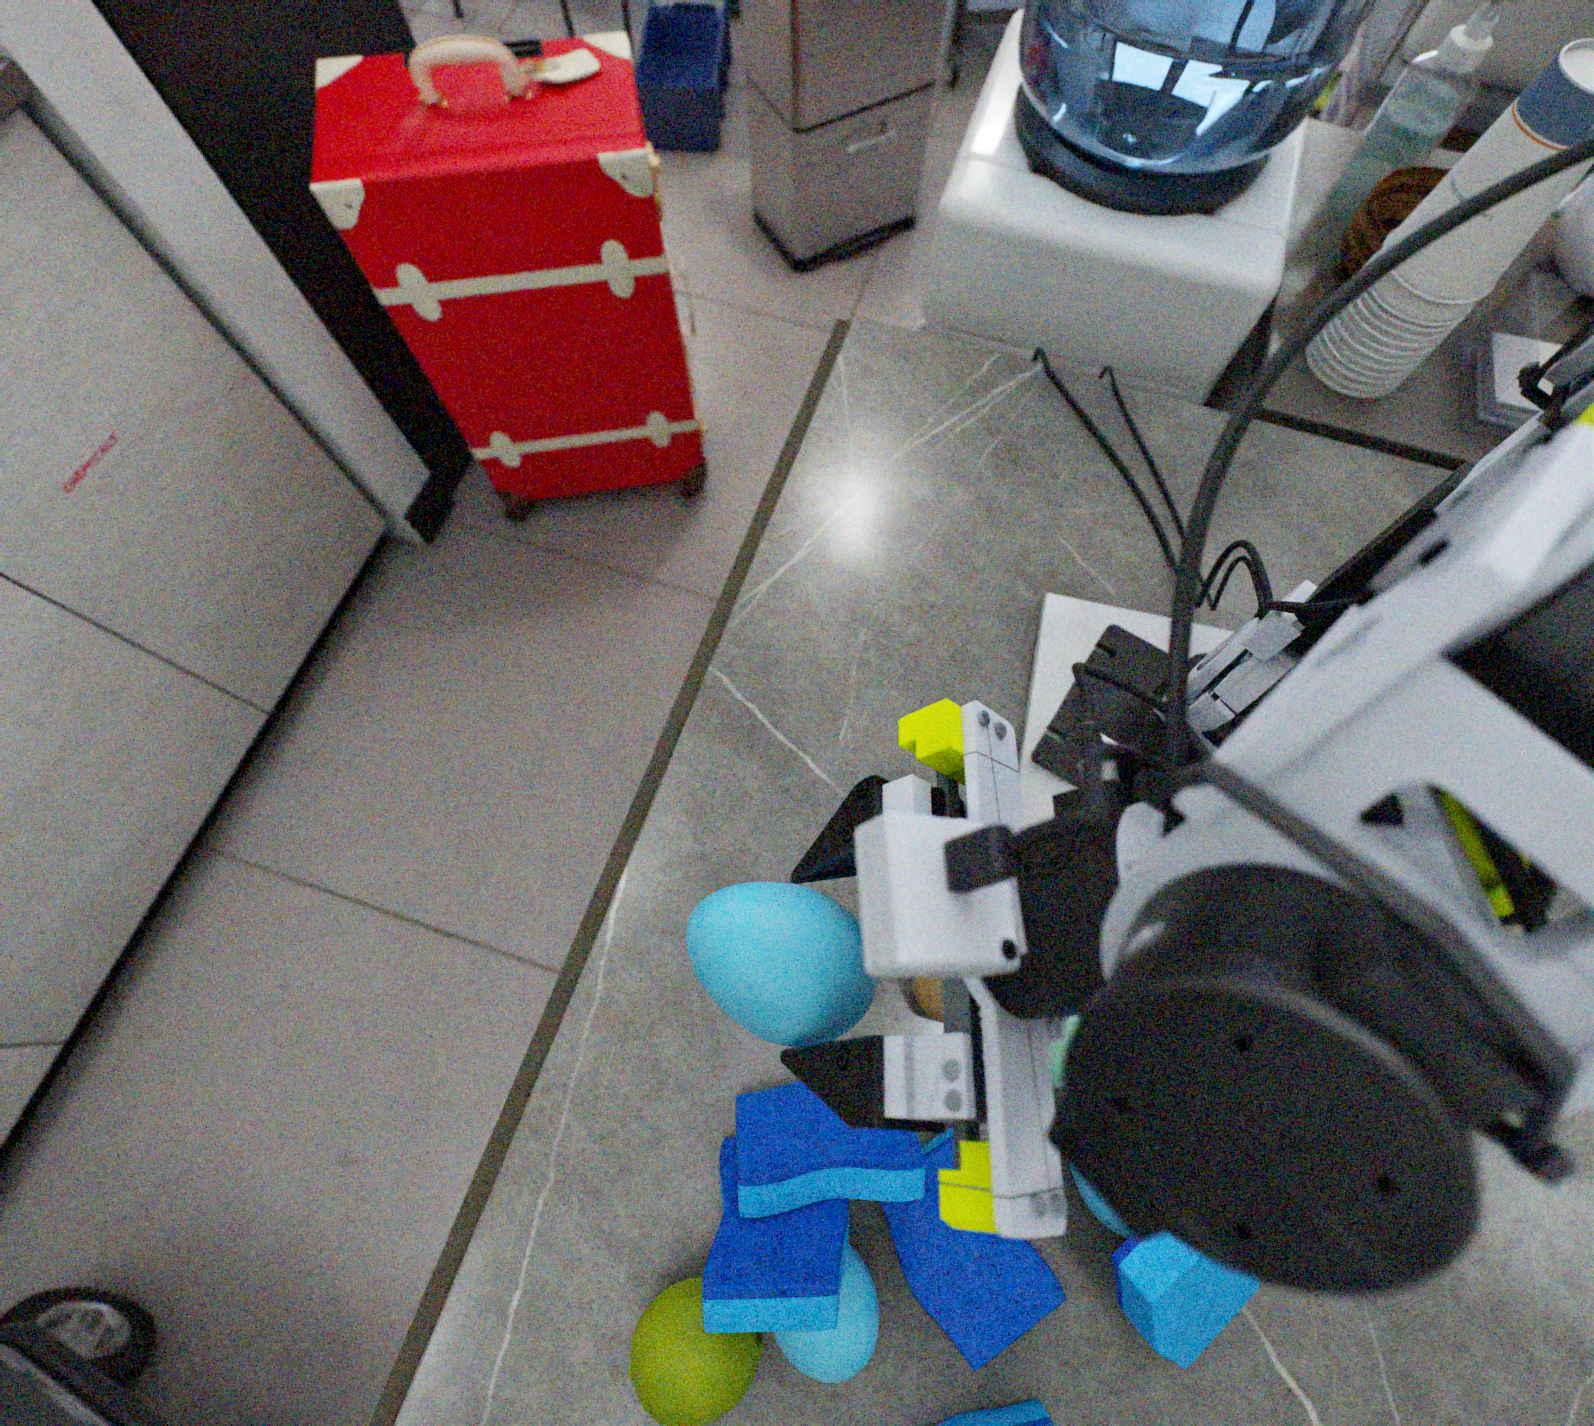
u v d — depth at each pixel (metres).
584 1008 0.481
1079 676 0.244
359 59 1.044
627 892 0.506
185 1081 1.275
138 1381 1.136
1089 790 0.151
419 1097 1.274
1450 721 0.123
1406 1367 0.426
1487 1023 0.105
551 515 1.674
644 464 1.552
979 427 0.645
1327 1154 0.110
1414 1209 0.105
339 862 1.405
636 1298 0.429
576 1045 0.473
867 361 0.668
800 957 0.264
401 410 1.464
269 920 1.367
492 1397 0.412
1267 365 0.200
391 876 1.398
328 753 1.476
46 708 1.023
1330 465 0.639
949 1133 0.448
